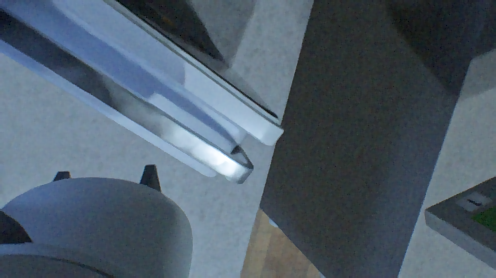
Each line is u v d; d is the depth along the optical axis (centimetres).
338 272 64.1
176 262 15.6
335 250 65.4
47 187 16.9
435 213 34.6
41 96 33.7
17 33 20.2
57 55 21.0
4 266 11.6
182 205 40.0
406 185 55.4
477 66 50.3
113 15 21.9
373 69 63.6
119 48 24.8
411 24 58.4
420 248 54.6
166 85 26.2
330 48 73.3
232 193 41.4
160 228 16.0
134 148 37.1
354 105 66.1
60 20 23.5
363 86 65.0
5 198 34.6
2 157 33.8
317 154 72.4
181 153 28.0
